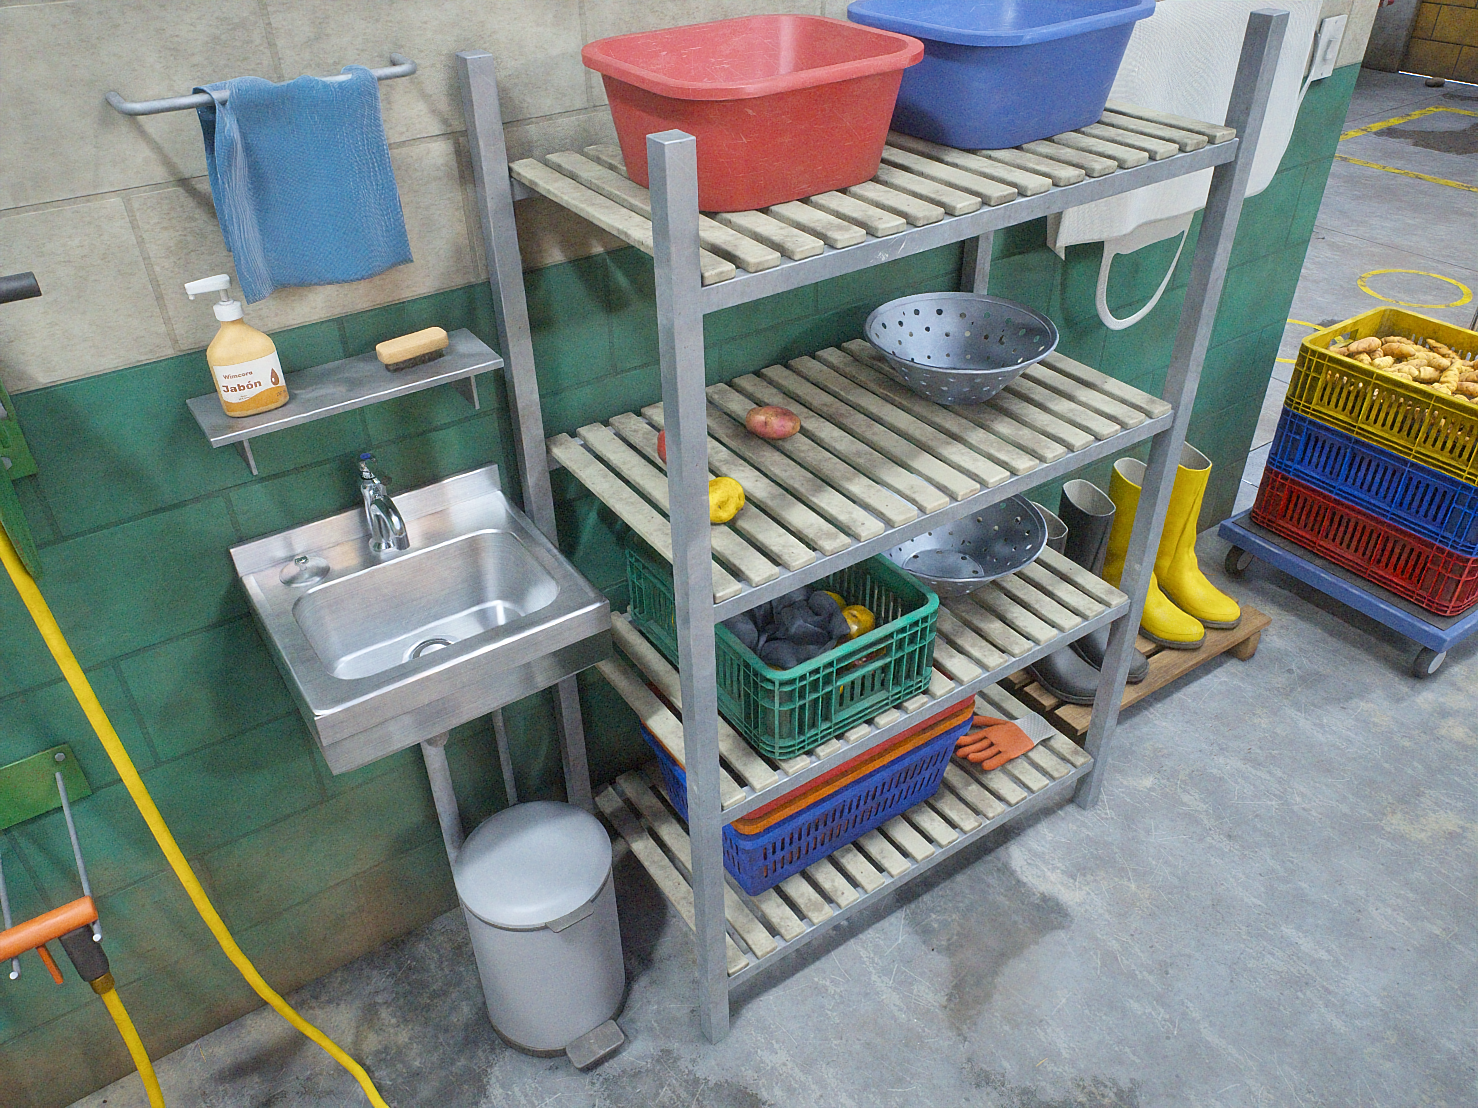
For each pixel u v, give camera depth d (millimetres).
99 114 1255
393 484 1671
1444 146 6003
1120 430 1767
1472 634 2778
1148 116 1623
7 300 1106
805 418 1792
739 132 1259
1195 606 2676
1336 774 2414
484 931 1766
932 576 1892
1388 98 6811
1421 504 2626
